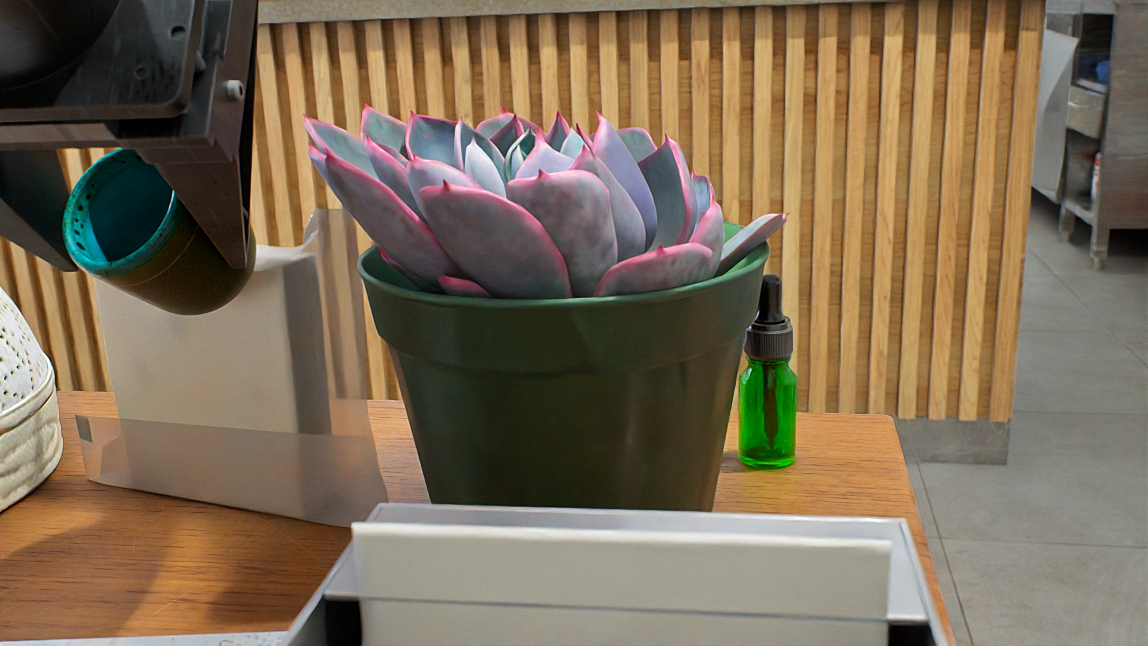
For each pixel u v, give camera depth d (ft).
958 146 6.166
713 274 1.190
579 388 1.137
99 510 1.468
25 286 7.500
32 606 1.232
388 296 1.178
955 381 6.626
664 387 1.167
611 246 1.122
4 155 1.099
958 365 6.595
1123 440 7.051
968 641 4.942
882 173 6.282
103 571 1.304
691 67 6.365
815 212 6.413
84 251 1.199
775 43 6.244
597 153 1.220
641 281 1.090
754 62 6.295
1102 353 8.726
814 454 1.560
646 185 1.266
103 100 0.905
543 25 6.376
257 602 1.223
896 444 1.587
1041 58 6.022
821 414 1.708
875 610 0.706
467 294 1.135
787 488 1.456
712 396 1.231
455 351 1.138
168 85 0.908
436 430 1.231
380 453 1.622
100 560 1.331
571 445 1.167
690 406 1.203
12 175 1.113
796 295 6.575
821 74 6.183
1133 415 7.453
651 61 6.395
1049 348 8.894
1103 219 11.153
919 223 6.326
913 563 0.771
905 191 6.355
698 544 0.711
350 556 0.810
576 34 6.358
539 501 1.202
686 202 1.269
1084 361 8.556
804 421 1.683
